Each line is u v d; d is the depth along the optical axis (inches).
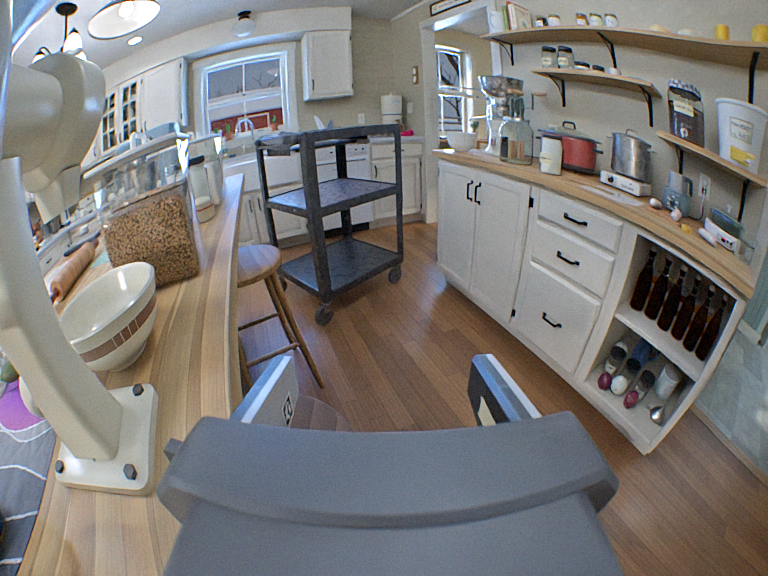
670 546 10.97
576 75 39.51
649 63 25.01
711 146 20.42
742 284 12.19
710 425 25.16
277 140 54.57
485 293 64.28
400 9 85.84
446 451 2.14
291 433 2.31
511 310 57.38
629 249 30.81
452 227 69.98
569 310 42.99
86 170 70.08
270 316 54.67
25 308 2.66
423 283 84.20
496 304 61.47
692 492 16.37
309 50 86.13
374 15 92.91
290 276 74.70
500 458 1.99
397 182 71.25
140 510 4.02
